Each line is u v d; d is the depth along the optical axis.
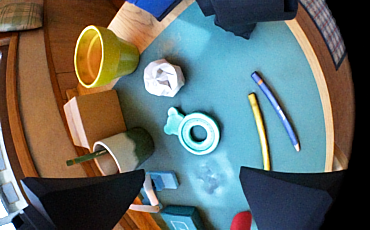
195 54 0.175
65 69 0.468
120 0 1.113
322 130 0.053
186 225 0.216
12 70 0.293
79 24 0.648
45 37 0.445
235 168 0.168
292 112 0.097
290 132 0.097
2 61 0.291
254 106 0.131
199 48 0.169
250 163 0.150
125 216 0.354
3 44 0.299
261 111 0.131
